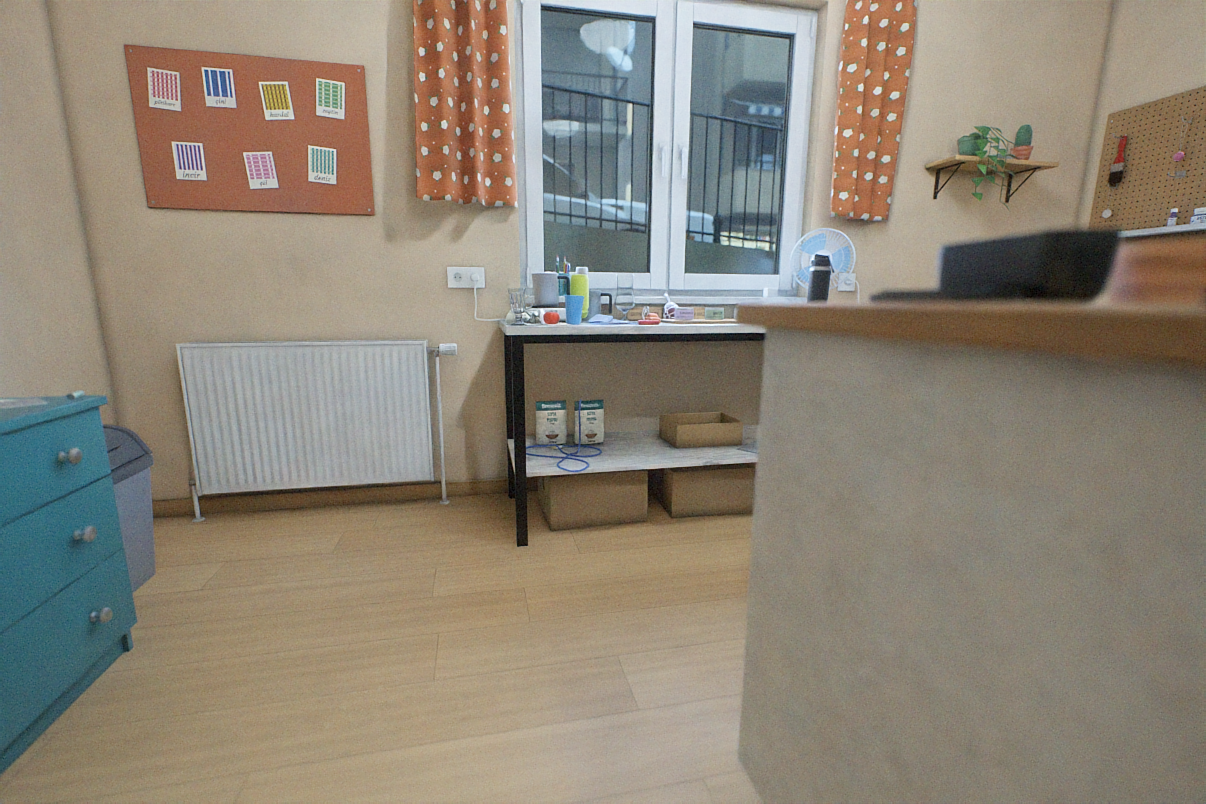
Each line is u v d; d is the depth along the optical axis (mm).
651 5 2310
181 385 2162
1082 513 392
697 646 1404
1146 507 354
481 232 2288
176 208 2035
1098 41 2729
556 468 1974
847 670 656
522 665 1328
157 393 2150
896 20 2411
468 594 1649
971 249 603
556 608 1575
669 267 2549
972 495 479
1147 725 358
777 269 2684
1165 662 347
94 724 1139
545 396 2483
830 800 699
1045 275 515
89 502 1227
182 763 1044
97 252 2019
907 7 2360
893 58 2451
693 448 2249
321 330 2231
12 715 1008
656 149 2430
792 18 2446
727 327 1943
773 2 2418
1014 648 446
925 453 528
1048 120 2756
